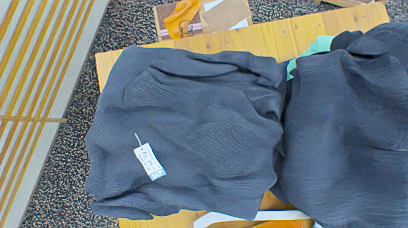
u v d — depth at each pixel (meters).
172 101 0.252
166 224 0.430
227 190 0.274
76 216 1.573
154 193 0.273
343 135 0.259
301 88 0.249
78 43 1.499
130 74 0.313
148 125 0.256
